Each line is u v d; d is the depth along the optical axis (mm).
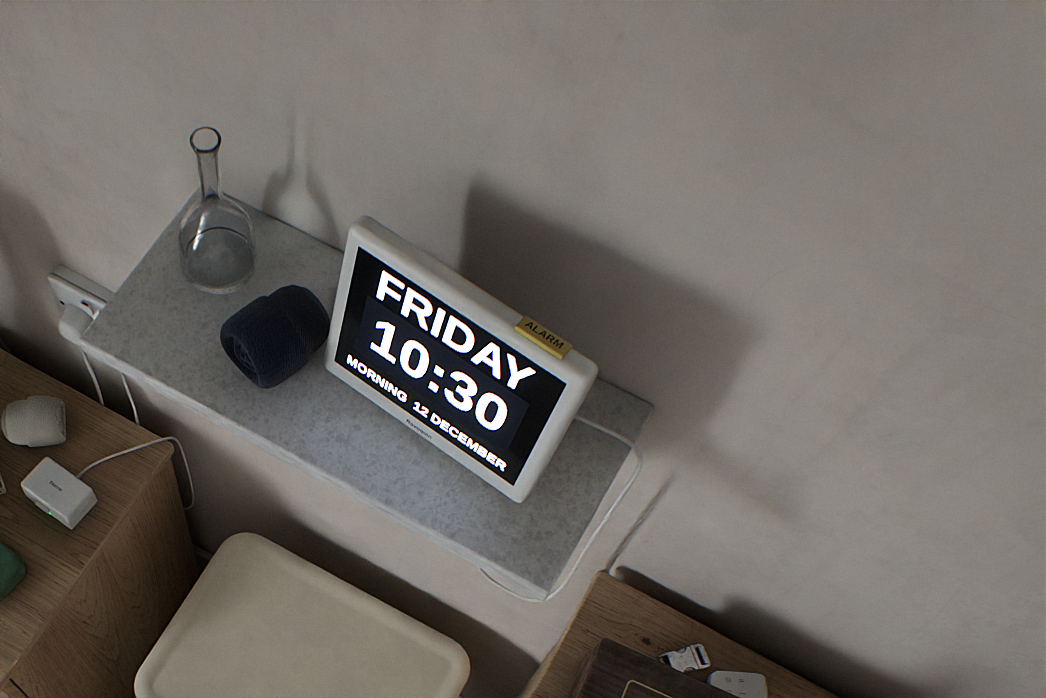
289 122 845
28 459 1467
